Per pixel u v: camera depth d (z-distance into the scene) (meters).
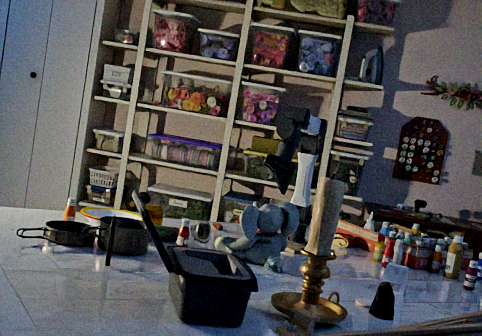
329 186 1.628
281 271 2.123
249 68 4.050
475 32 4.074
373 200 4.230
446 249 2.562
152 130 4.378
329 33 4.186
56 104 4.097
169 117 4.357
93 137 4.250
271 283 1.958
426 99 4.141
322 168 3.918
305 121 2.204
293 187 3.968
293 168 2.201
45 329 1.322
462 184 4.153
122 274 1.788
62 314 1.422
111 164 4.431
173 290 1.602
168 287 1.684
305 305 1.664
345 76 4.193
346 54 3.851
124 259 1.948
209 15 4.273
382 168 4.208
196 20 4.076
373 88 3.943
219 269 1.712
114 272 1.791
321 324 1.652
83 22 4.036
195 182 4.368
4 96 4.136
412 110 4.157
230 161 4.307
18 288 1.535
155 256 2.044
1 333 1.269
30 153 4.143
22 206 4.176
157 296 1.654
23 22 4.084
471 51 4.086
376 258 2.524
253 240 2.141
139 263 1.932
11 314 1.372
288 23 4.213
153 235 1.437
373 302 1.813
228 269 1.676
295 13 3.889
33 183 4.155
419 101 4.147
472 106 4.071
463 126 4.125
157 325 1.452
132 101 4.033
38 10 4.066
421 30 4.114
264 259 2.150
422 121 4.105
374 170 4.215
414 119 4.143
